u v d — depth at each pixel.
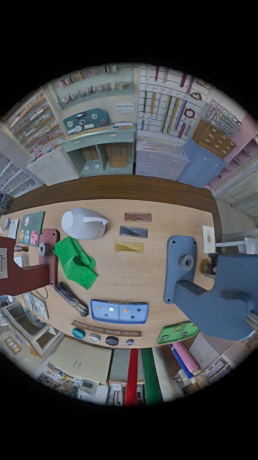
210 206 1.235
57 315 0.205
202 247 0.246
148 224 0.262
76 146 0.695
